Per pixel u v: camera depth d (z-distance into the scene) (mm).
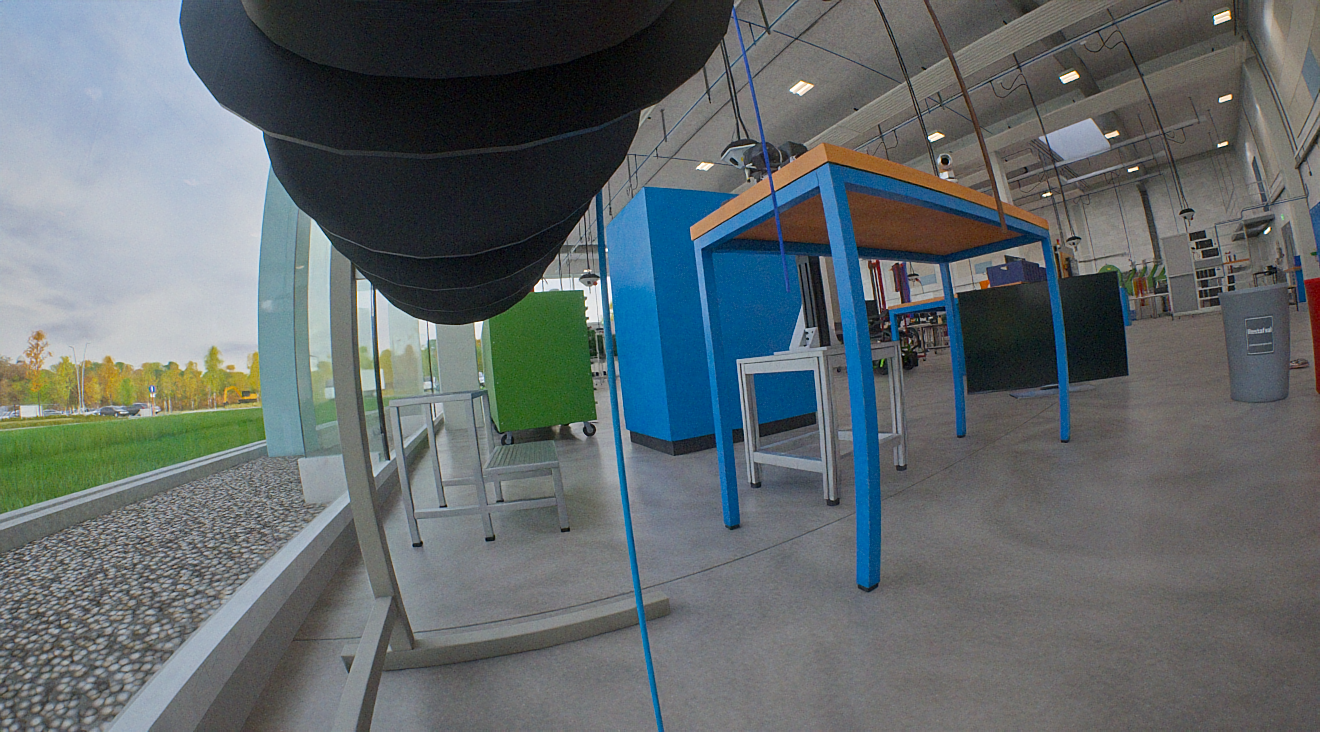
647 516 1387
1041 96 8612
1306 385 612
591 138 309
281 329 3311
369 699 329
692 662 606
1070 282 2193
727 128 11469
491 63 138
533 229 286
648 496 1616
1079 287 2157
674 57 180
